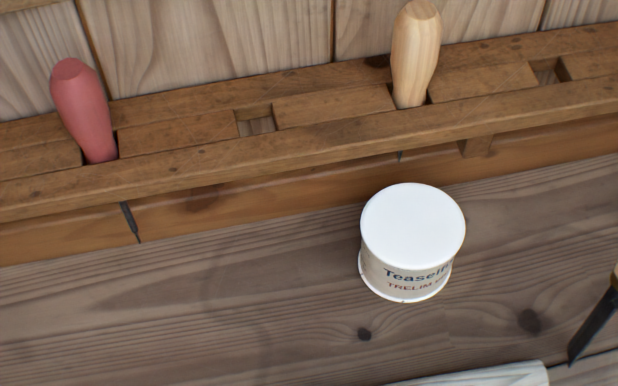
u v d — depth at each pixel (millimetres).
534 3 539
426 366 609
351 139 510
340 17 514
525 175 705
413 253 585
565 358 610
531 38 558
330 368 609
